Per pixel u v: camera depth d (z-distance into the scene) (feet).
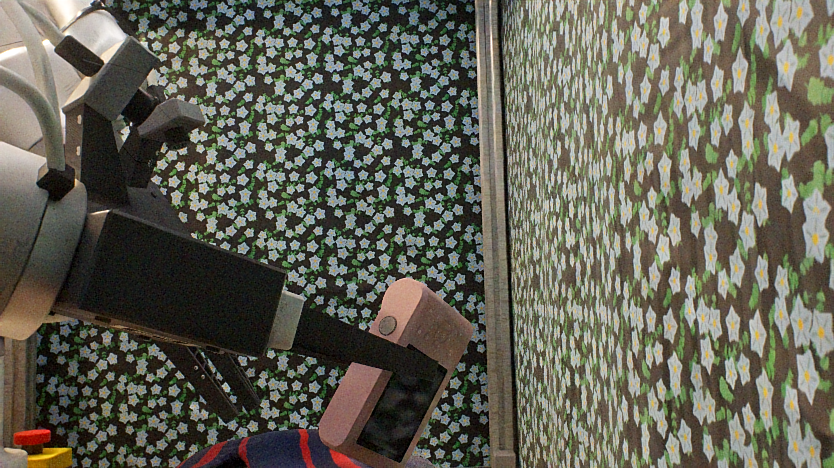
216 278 1.022
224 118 3.605
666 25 1.228
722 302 1.033
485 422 3.492
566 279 2.128
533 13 2.598
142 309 0.959
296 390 3.497
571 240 2.075
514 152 3.252
